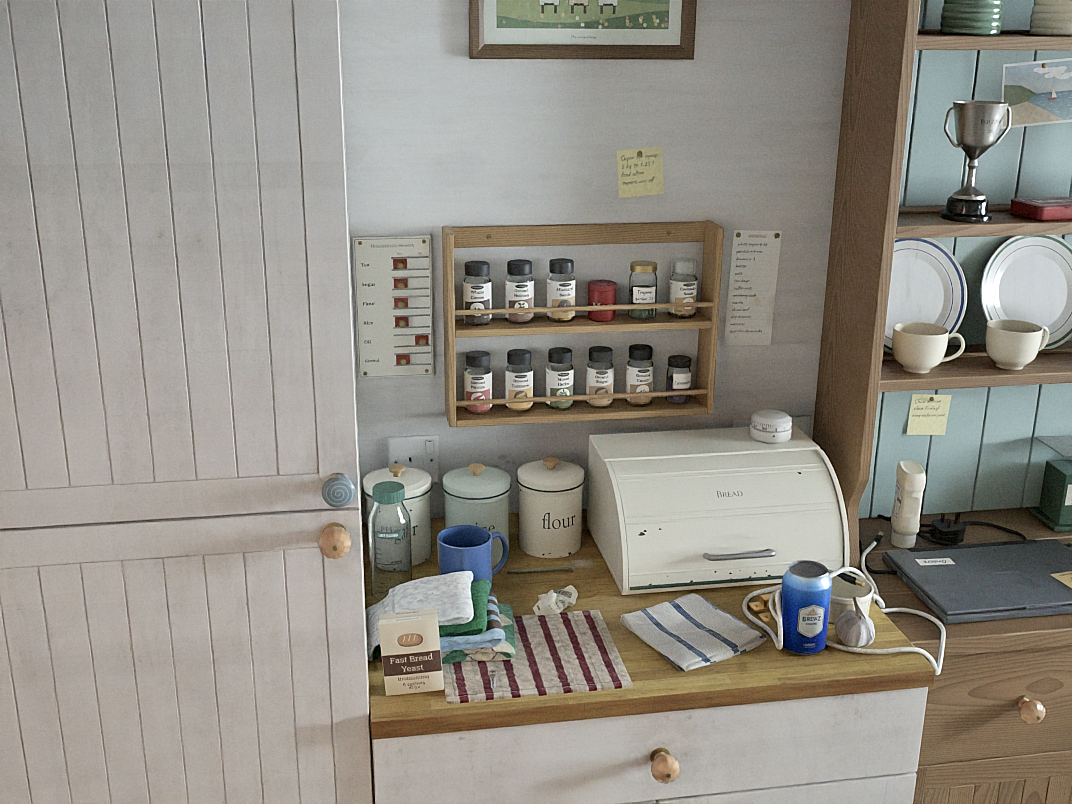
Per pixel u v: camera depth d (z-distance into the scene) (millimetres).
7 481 1312
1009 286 2055
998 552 1998
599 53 1832
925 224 1828
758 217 1980
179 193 1246
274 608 1419
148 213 1247
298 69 1227
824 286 2042
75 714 1417
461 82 1825
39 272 1247
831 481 1849
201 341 1300
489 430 2019
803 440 1938
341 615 1437
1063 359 2017
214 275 1280
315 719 1477
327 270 1299
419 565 1874
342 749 1497
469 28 1793
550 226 1908
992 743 1870
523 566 1875
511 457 2042
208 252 1271
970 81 1947
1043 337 2064
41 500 1325
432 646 1504
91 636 1389
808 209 1992
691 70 1881
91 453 1319
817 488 1838
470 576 1700
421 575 1842
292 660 1445
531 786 1554
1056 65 1964
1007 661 1822
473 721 1493
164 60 1202
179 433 1329
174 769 1464
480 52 1800
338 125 1252
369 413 1972
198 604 1400
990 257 2037
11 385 1281
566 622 1698
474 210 1893
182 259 1269
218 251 1273
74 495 1330
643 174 1918
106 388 1299
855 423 1939
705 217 1964
